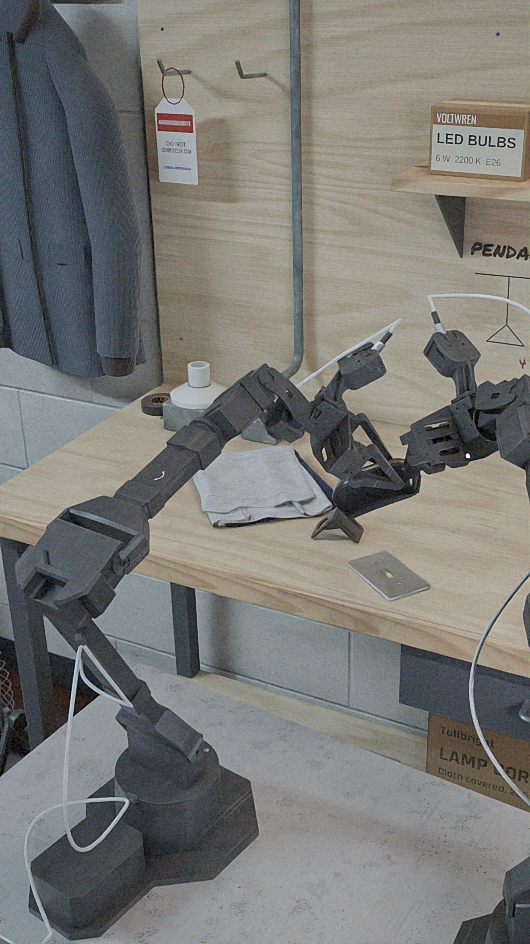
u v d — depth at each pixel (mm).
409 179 1652
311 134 1878
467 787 2063
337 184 1892
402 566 1566
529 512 1710
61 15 2035
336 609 1501
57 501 1783
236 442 1971
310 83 1842
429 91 1755
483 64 1700
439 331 1213
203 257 2078
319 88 1838
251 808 1338
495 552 1603
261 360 2110
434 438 1218
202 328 2144
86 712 1525
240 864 1270
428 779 1388
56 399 2428
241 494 1751
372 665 2310
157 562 1624
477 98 1725
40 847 1301
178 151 1948
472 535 1650
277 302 2042
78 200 2025
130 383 2311
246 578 1557
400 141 1810
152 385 2285
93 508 1114
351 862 1268
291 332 2054
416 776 1394
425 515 1709
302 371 2077
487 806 1343
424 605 1483
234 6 1850
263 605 1560
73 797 1376
